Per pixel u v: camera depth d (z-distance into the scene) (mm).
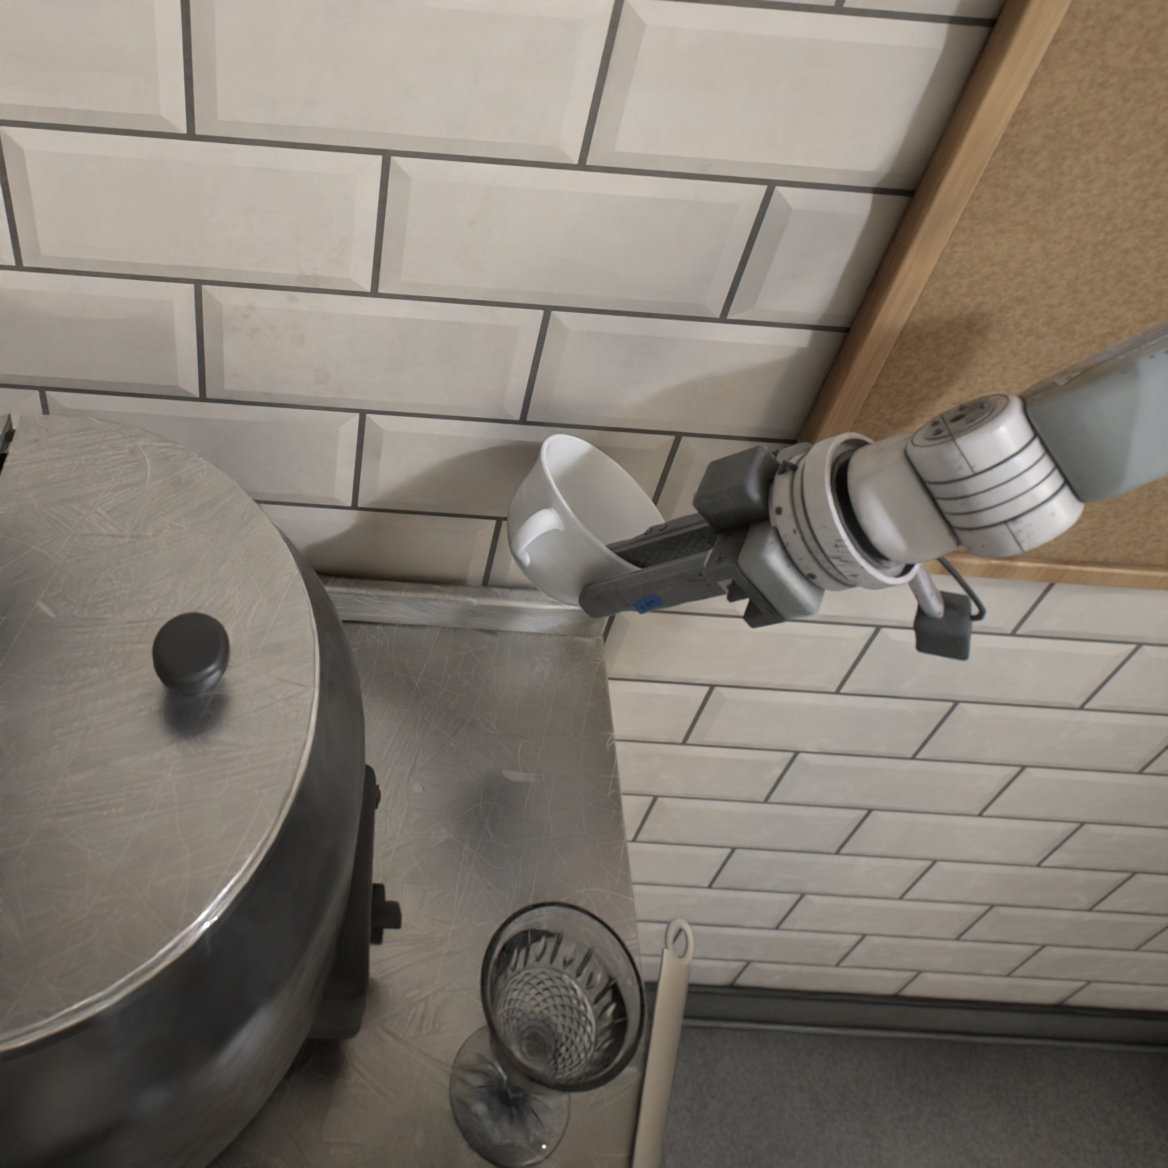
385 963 703
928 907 1241
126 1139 449
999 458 472
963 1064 1468
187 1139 497
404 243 647
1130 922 1251
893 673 931
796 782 1058
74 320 694
